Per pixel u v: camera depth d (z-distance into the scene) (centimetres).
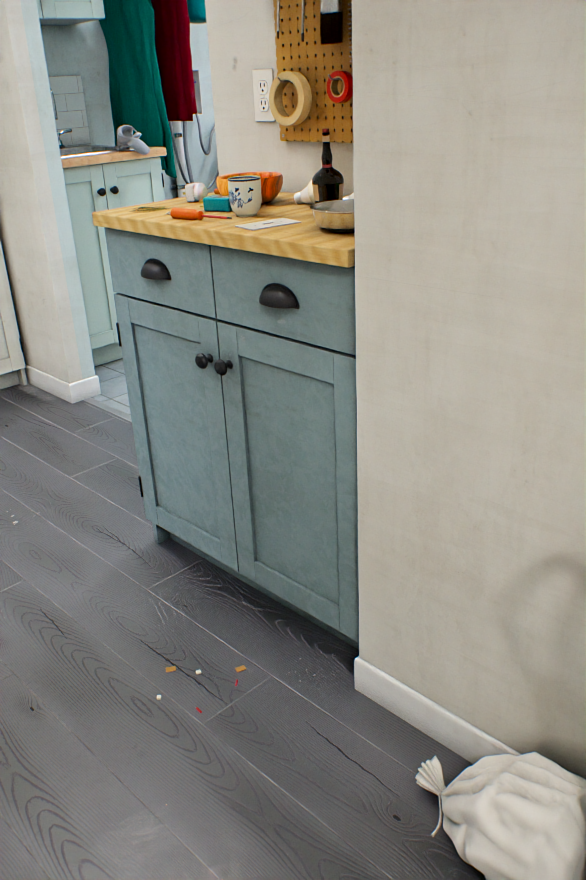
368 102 113.2
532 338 106.7
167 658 174.1
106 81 379.4
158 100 349.8
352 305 132.9
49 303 304.7
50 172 285.0
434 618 139.3
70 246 298.6
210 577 201.8
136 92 360.6
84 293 337.1
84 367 317.6
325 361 142.2
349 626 163.4
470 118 102.5
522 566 121.0
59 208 291.3
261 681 166.1
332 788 140.2
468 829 119.4
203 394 175.4
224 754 148.5
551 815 111.2
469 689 138.8
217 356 165.5
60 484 253.1
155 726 155.8
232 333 159.2
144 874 126.5
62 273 299.4
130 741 152.5
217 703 160.8
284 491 165.5
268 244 139.0
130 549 215.7
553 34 91.3
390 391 128.9
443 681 143.1
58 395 324.4
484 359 113.5
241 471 173.2
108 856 129.8
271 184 171.1
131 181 337.9
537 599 121.0
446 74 102.9
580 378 103.5
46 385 329.7
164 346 180.4
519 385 110.7
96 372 350.6
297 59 174.7
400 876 124.1
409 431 128.8
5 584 203.2
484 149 102.5
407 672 149.7
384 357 127.4
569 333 102.5
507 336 109.4
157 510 207.5
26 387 337.3
